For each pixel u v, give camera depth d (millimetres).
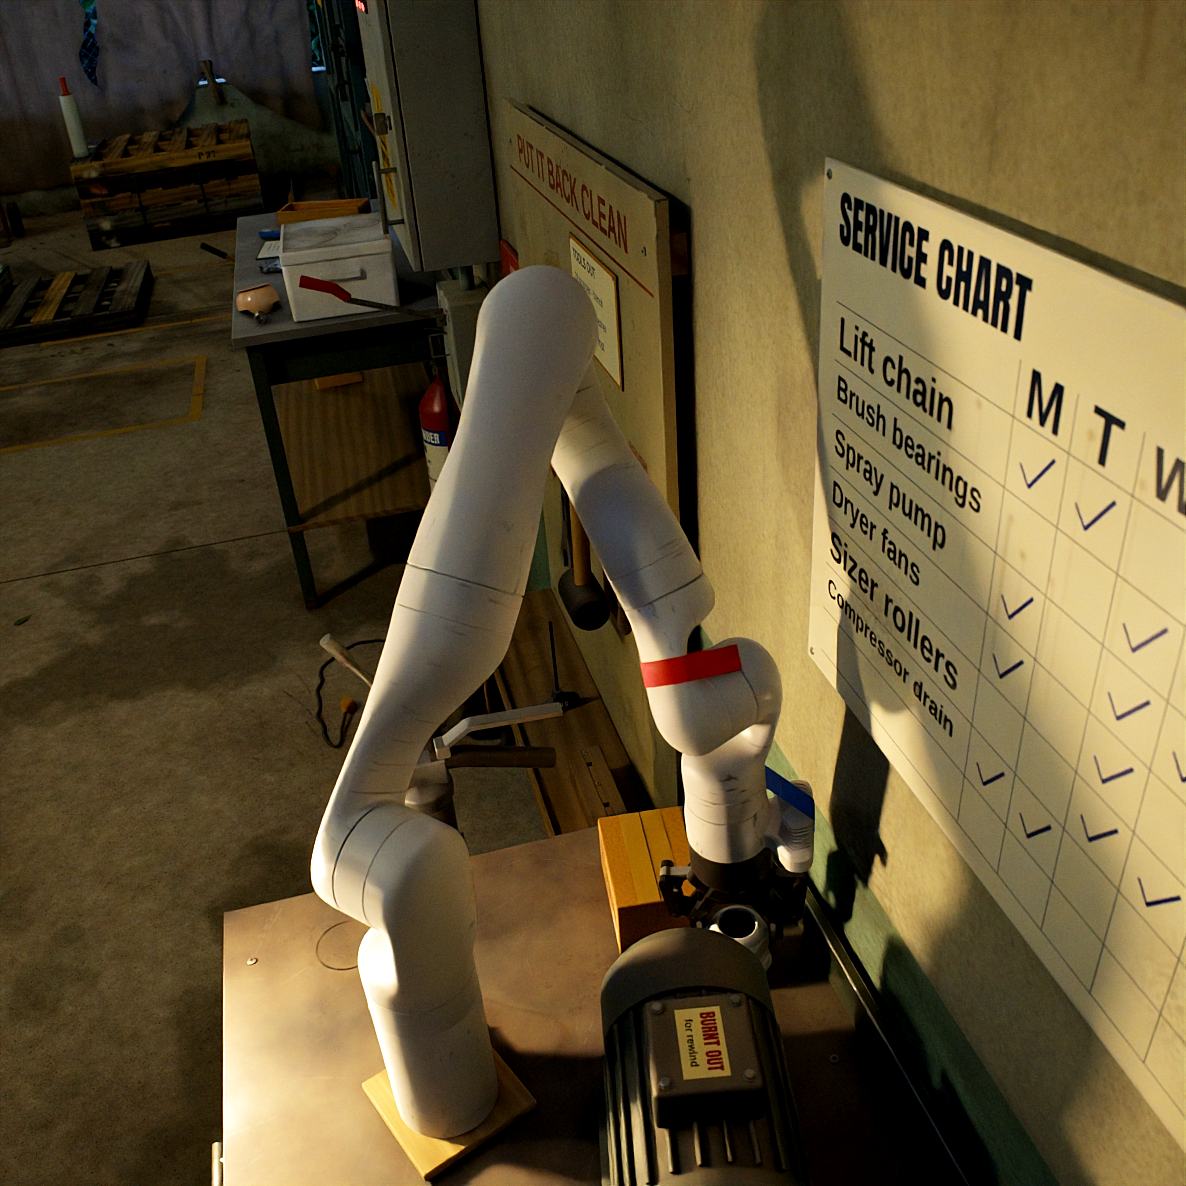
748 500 1115
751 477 1093
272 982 1130
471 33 2033
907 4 663
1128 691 572
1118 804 598
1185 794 542
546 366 820
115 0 8147
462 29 2026
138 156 7431
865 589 866
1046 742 657
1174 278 497
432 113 2083
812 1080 996
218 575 3666
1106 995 640
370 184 4543
